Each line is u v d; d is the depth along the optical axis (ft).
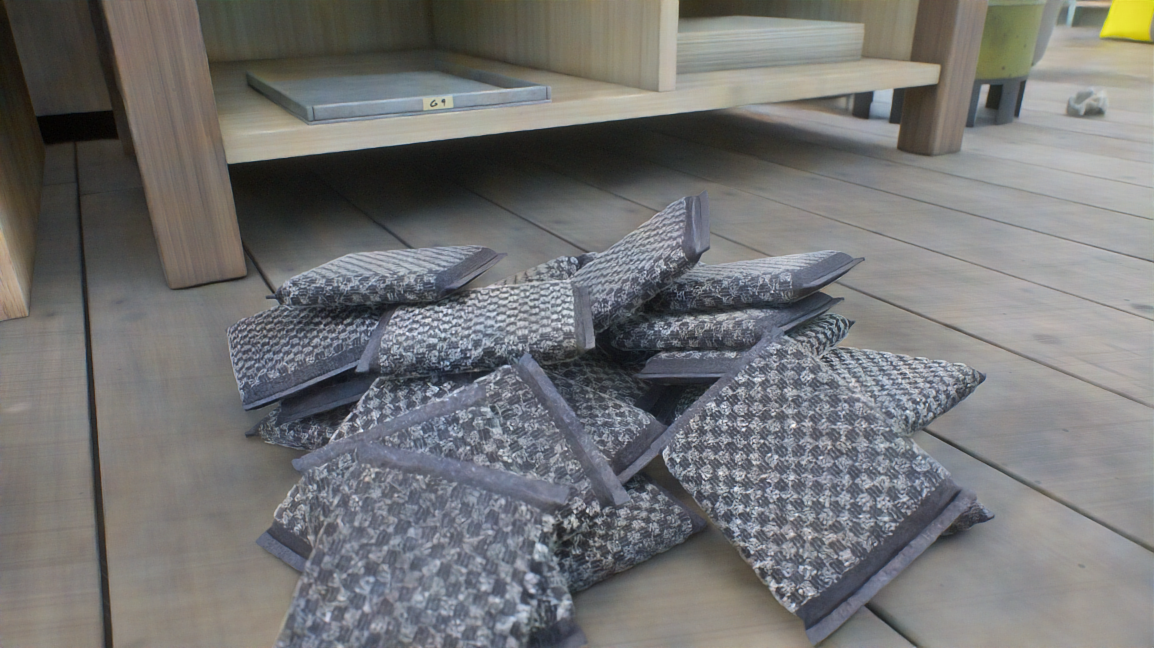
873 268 2.379
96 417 1.652
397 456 1.089
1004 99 4.418
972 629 1.080
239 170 3.665
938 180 3.347
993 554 1.217
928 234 2.678
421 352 1.293
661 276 1.407
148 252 2.602
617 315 1.461
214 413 1.641
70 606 1.139
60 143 4.304
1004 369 1.776
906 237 2.651
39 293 2.267
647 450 1.325
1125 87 5.798
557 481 1.119
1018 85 4.448
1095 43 9.047
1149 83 5.985
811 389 1.179
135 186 3.406
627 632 1.083
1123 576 1.171
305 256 2.538
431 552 0.952
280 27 4.210
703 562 1.208
